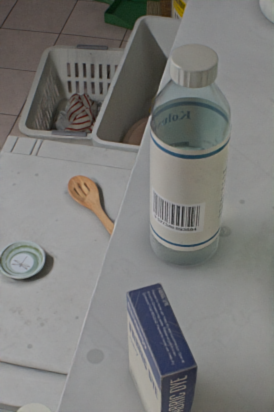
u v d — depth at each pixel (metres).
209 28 0.874
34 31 3.598
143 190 0.712
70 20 3.652
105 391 0.583
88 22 3.640
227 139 0.558
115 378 0.590
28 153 1.761
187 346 0.486
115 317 0.625
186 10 0.897
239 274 0.653
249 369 0.596
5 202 1.634
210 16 0.889
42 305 1.471
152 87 2.391
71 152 1.764
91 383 0.587
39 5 3.738
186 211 0.597
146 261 0.660
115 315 0.626
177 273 0.653
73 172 1.690
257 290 0.643
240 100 0.793
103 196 1.647
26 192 1.652
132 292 0.511
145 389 0.548
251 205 0.702
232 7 0.903
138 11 3.696
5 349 1.409
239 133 0.761
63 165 1.704
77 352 0.604
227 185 0.717
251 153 0.744
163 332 0.492
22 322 1.446
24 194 1.649
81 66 3.139
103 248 1.559
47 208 1.624
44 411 1.050
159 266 0.657
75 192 1.637
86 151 1.766
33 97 2.888
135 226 0.684
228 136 0.557
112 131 2.046
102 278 0.649
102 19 3.656
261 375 0.593
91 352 0.604
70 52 3.093
